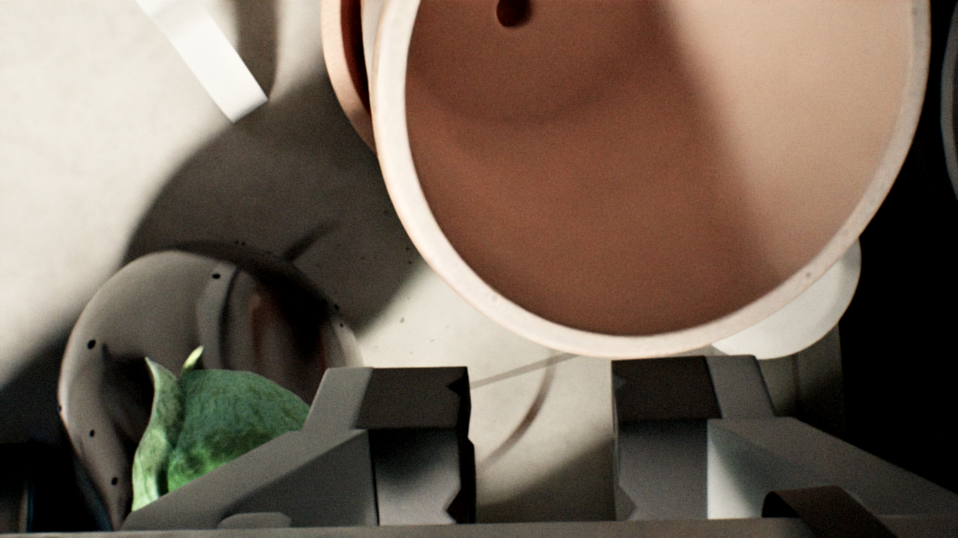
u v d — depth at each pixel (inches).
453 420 4.79
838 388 20.04
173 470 11.71
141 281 14.07
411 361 17.89
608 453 19.27
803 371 19.75
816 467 4.19
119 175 15.98
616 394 4.91
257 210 16.60
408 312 17.64
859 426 21.84
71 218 15.99
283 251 16.87
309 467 4.49
